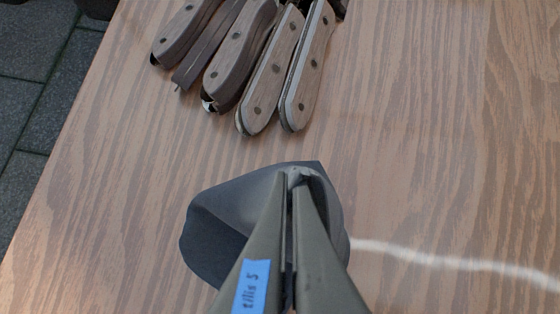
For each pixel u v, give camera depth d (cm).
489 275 27.8
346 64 34.3
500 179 30.3
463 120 32.2
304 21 33.4
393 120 32.3
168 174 30.9
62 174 31.0
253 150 31.5
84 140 32.0
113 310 27.3
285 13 33.0
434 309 27.1
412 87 33.4
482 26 35.5
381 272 28.0
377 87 33.4
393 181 30.4
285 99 30.3
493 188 30.1
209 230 28.5
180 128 32.3
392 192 30.1
